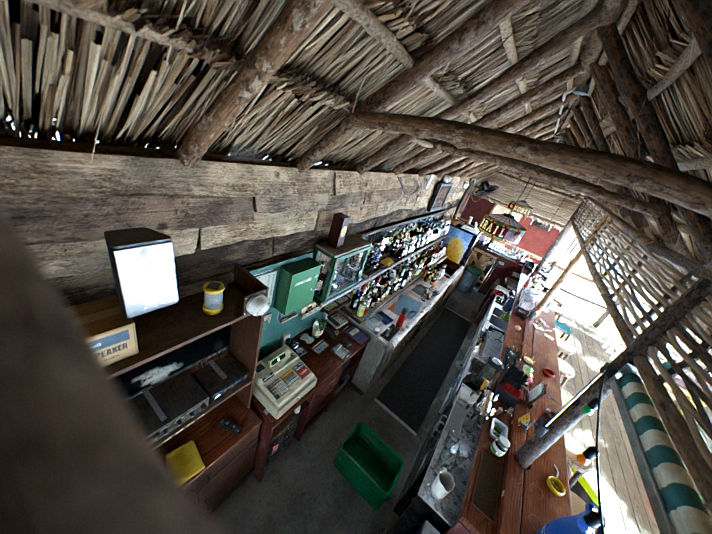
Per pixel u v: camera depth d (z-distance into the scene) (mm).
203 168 1235
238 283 1629
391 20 930
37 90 762
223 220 1417
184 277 1426
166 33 693
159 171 1098
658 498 907
